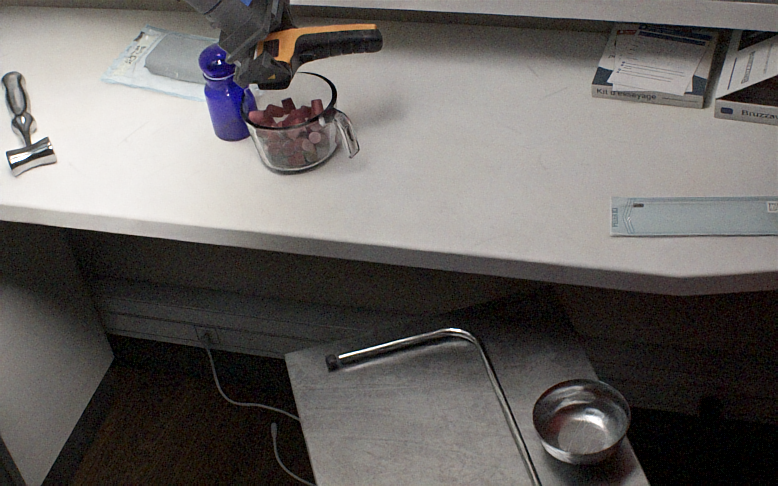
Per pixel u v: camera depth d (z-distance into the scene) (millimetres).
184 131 1744
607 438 1398
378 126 1691
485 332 1558
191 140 1726
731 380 2126
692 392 2171
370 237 1525
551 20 1808
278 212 1584
